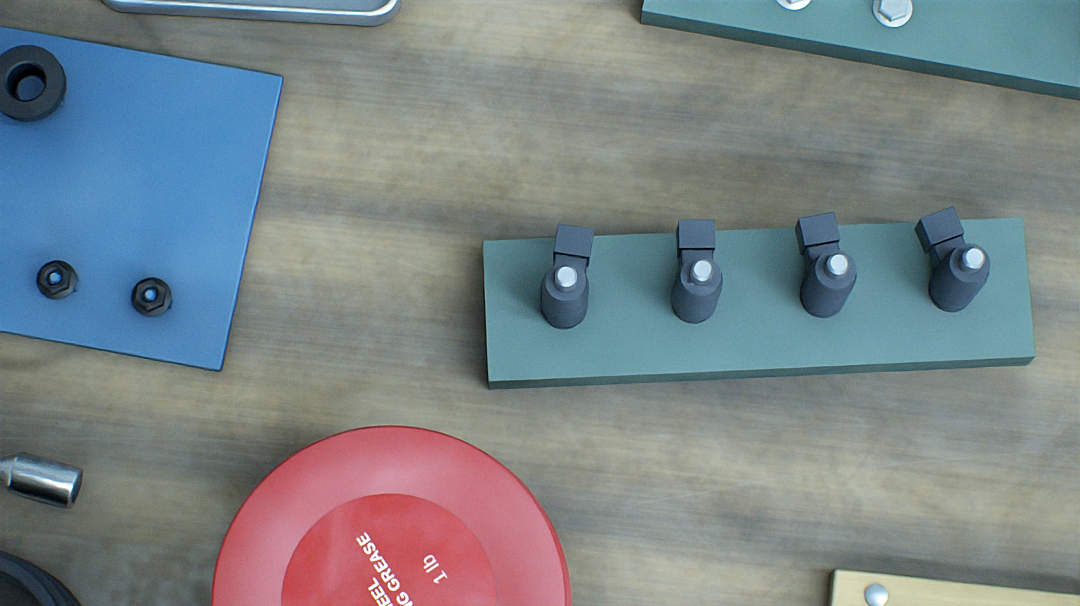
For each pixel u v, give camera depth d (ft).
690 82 3.022
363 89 3.018
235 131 2.993
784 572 2.895
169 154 2.986
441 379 2.942
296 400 2.936
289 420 2.931
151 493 2.912
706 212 2.987
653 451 2.925
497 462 2.638
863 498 2.914
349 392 2.938
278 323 2.956
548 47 3.030
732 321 2.905
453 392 2.939
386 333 2.954
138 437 2.926
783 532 2.905
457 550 2.618
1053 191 2.994
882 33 2.985
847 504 2.912
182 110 2.998
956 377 2.945
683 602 2.887
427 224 2.982
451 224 2.983
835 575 2.856
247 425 2.929
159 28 3.034
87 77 3.006
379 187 2.992
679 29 3.031
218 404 2.935
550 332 2.901
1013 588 2.854
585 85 3.020
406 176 2.995
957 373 2.946
